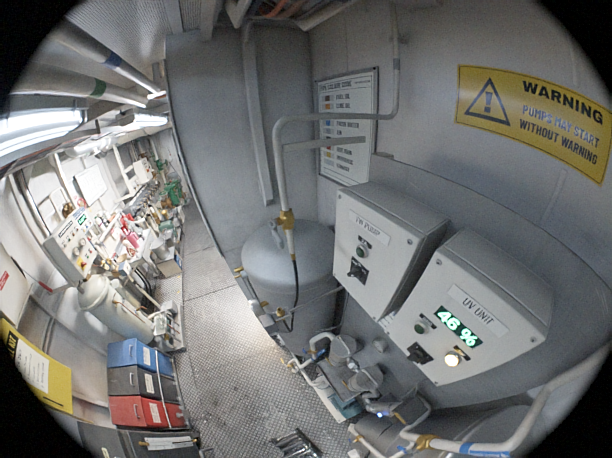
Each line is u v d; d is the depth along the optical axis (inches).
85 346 21.54
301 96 25.43
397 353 19.10
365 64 15.29
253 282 24.96
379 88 15.64
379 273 12.17
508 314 4.30
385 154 13.81
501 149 8.36
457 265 6.66
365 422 25.29
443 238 10.70
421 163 15.51
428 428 9.40
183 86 16.86
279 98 24.18
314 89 25.13
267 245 25.63
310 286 23.48
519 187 7.97
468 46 6.08
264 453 23.19
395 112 13.80
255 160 28.04
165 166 139.61
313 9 6.58
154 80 19.13
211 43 14.82
